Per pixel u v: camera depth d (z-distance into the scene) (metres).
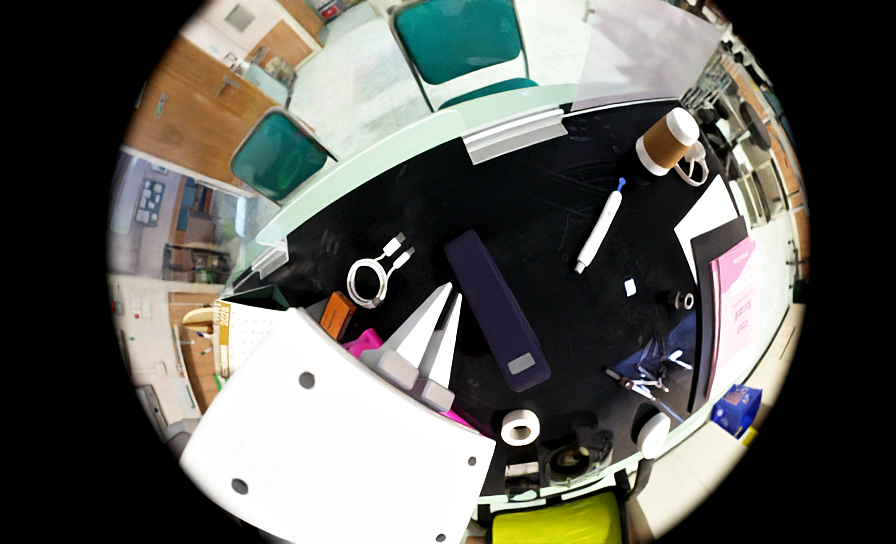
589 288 0.223
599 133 0.240
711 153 0.175
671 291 0.189
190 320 0.203
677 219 0.197
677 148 0.140
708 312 0.155
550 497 0.373
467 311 0.254
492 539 0.221
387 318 0.277
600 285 0.220
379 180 0.309
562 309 0.228
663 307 0.190
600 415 0.189
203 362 0.611
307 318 0.066
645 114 0.221
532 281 0.241
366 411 0.056
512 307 0.175
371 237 0.299
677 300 0.168
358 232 0.306
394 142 0.324
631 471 0.540
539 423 0.209
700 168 0.185
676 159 0.155
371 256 0.295
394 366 0.079
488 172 0.271
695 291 0.175
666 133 0.142
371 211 0.305
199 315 0.224
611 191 0.229
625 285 0.211
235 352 0.223
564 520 0.232
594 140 0.241
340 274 0.305
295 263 0.337
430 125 0.312
